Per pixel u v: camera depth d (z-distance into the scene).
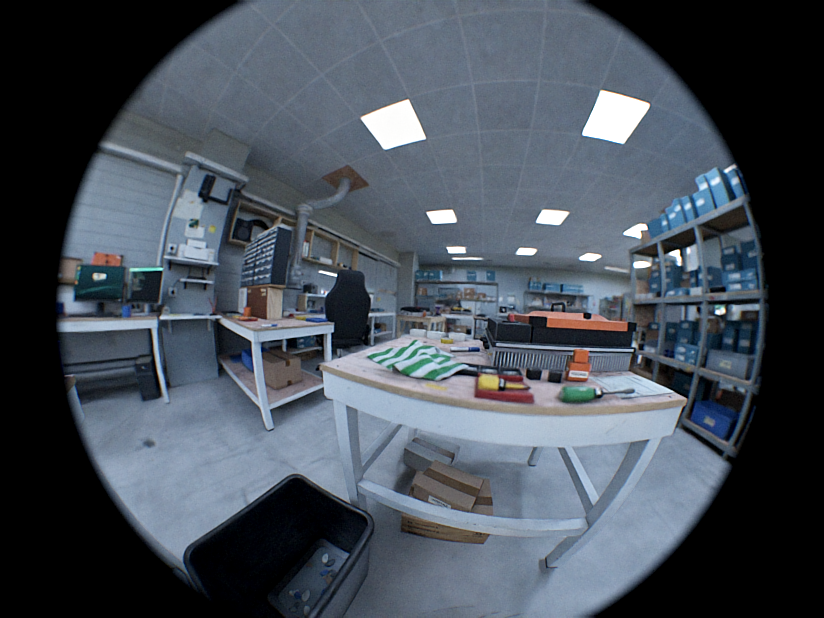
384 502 0.394
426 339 0.916
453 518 0.317
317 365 2.200
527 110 0.914
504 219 3.334
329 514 0.287
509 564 0.224
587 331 0.390
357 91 0.906
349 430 0.426
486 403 0.286
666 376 0.787
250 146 1.220
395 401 0.356
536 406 0.253
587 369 0.311
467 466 0.829
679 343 0.672
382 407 0.368
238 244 1.691
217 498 0.286
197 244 1.030
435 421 0.324
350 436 0.429
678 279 0.730
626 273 4.493
